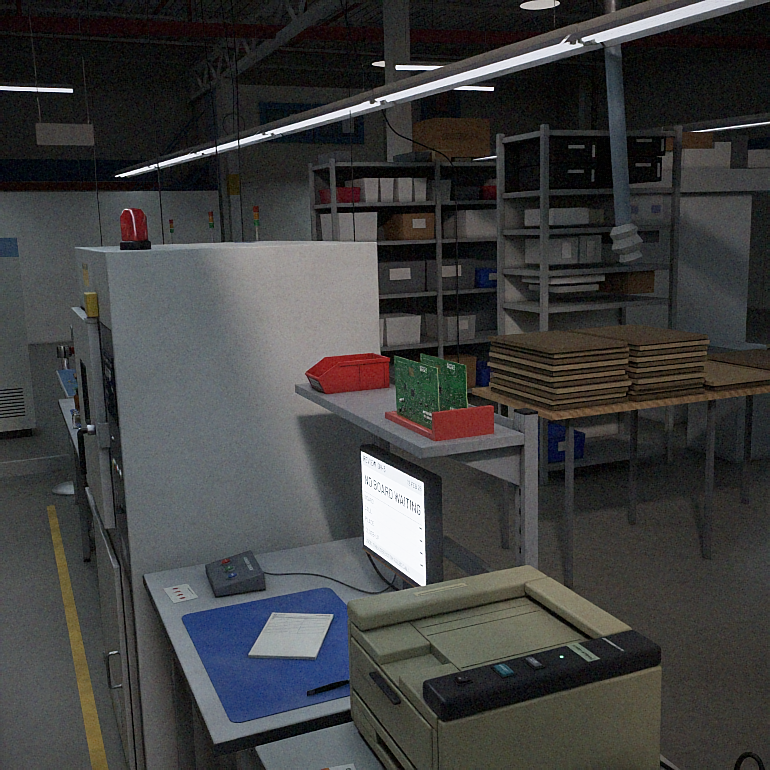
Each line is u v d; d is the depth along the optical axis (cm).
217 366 236.2
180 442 235.4
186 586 220.5
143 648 239.9
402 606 150.5
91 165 1806.8
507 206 625.1
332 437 252.2
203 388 235.6
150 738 244.5
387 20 911.8
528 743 126.7
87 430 259.8
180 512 238.2
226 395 238.3
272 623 196.5
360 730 152.0
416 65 829.5
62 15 1586.5
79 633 401.7
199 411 236.1
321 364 228.4
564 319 657.9
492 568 194.7
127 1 1500.9
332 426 251.7
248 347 238.7
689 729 312.9
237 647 187.3
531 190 630.7
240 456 242.4
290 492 249.7
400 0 904.1
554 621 150.1
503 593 157.8
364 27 1291.2
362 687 149.0
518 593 159.1
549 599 151.8
